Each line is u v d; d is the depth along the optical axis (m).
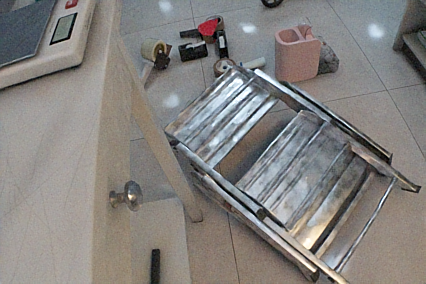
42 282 0.215
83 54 0.348
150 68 1.521
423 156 1.094
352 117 1.251
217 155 1.089
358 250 0.959
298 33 1.257
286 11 1.715
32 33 0.352
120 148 0.405
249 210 0.960
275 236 0.895
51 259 0.225
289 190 1.007
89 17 0.381
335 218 1.036
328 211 0.990
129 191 0.328
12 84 0.346
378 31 1.519
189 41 1.687
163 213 0.982
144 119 0.632
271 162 1.051
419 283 0.856
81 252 0.226
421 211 0.982
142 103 0.594
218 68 1.457
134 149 1.340
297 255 0.868
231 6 1.819
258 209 0.937
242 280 0.976
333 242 0.991
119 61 0.472
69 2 0.384
